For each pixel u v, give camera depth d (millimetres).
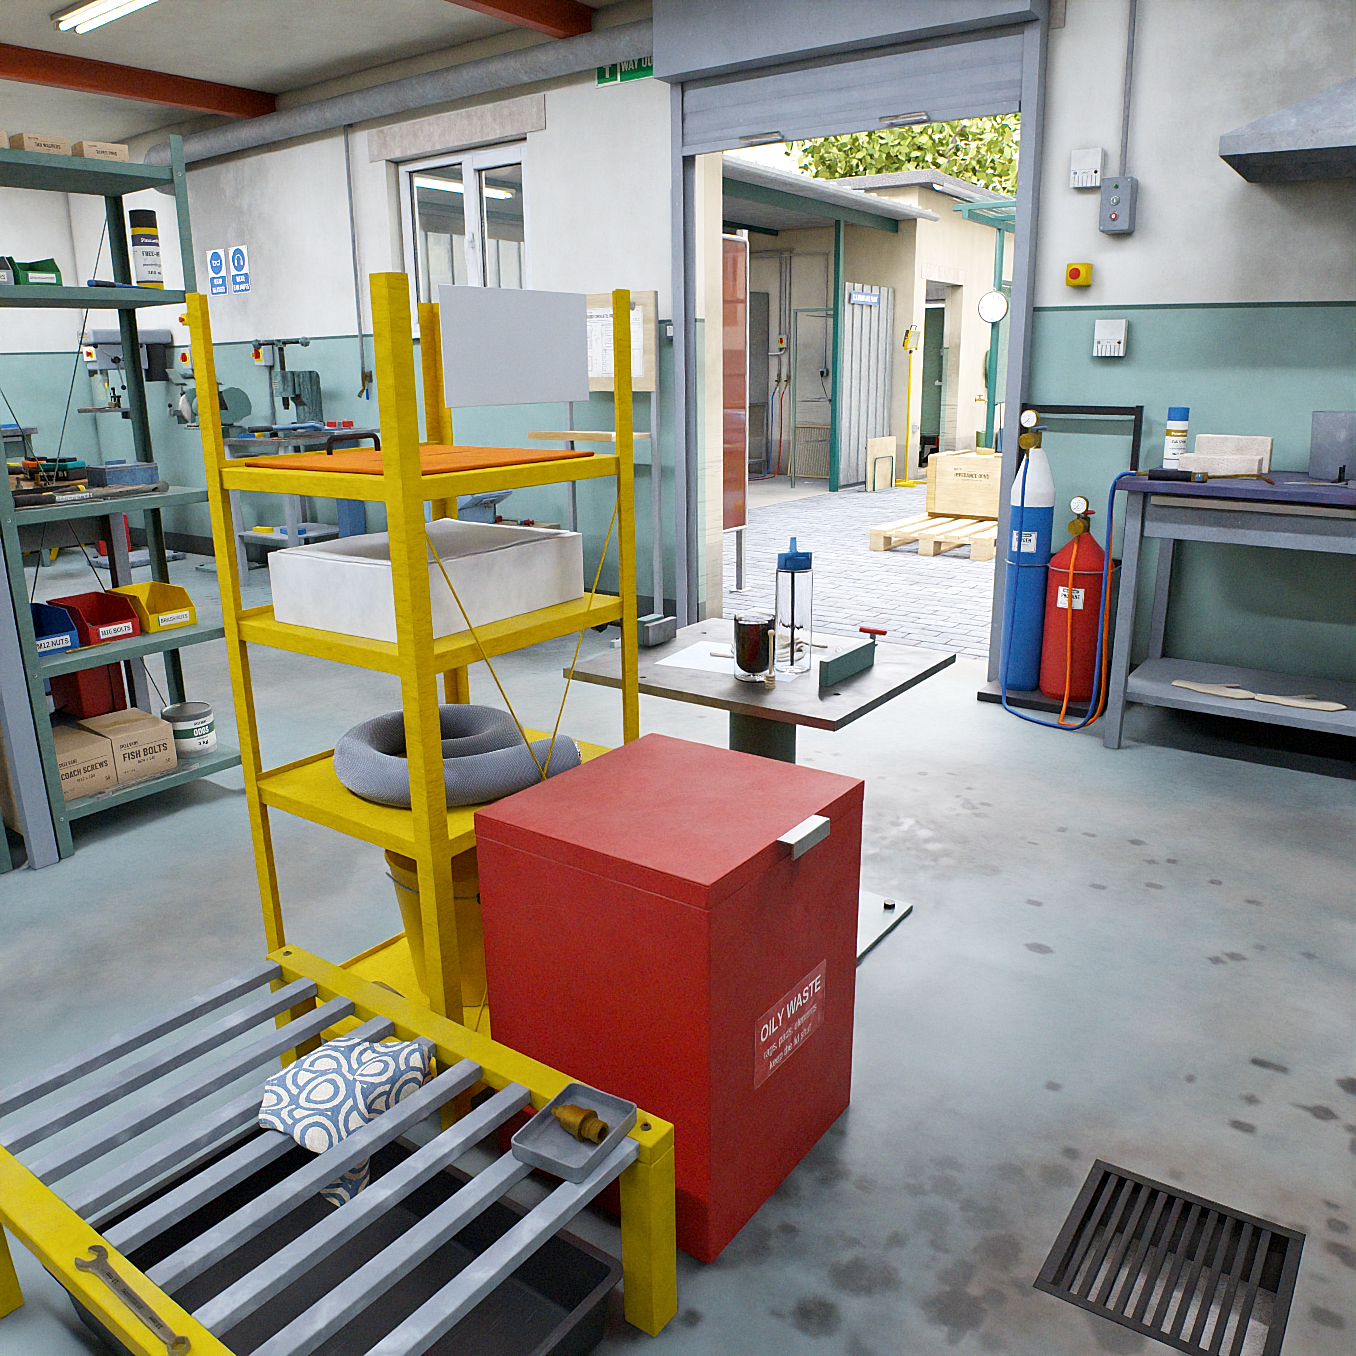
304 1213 1550
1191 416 3619
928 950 2264
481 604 1653
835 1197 1584
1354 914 2368
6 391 7236
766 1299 1405
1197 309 3530
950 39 3705
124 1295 1039
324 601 1626
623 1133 1273
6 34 4579
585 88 4702
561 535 1808
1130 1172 1617
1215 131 3372
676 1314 1383
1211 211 3435
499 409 5438
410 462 1406
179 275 6767
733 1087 1435
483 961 1871
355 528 5630
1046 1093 1805
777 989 1497
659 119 4528
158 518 3139
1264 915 2375
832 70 3974
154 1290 1053
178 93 5435
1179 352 3594
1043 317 3824
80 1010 2060
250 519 6909
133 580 6459
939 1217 1540
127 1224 1139
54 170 2488
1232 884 2522
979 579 6183
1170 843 2748
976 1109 1770
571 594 1833
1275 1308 1362
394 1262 1094
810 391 11764
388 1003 1558
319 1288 1418
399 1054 1435
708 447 4874
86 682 3197
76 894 2530
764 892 1420
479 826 1523
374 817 1659
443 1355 1318
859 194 8939
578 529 5320
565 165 4860
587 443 5162
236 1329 1351
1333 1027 1960
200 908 2465
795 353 10482
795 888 1493
